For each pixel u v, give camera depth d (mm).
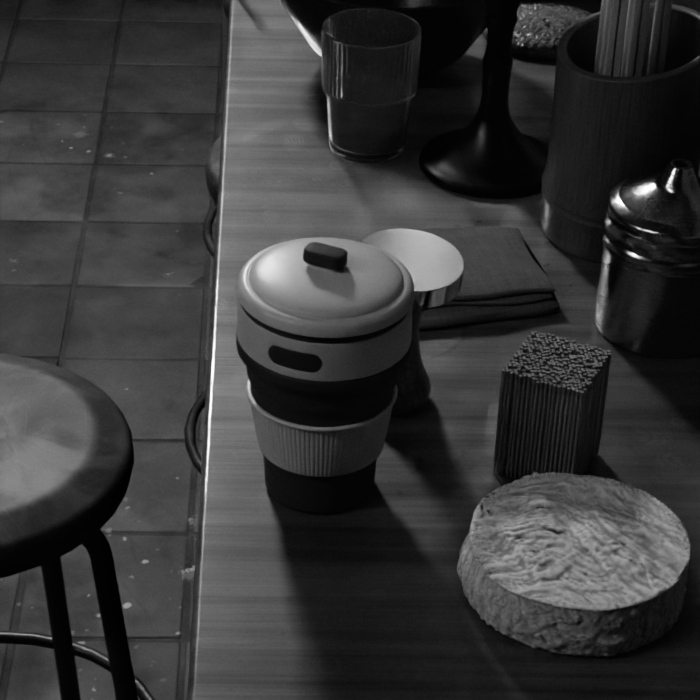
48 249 3049
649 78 1146
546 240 1239
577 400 982
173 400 2709
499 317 1153
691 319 1113
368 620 926
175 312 2904
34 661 2253
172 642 2289
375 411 962
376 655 905
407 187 1293
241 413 1067
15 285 2959
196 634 914
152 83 3567
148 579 2384
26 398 1641
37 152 3323
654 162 1177
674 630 926
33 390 1652
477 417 1071
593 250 1212
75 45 3696
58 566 1840
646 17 1174
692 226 1085
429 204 1274
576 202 1202
